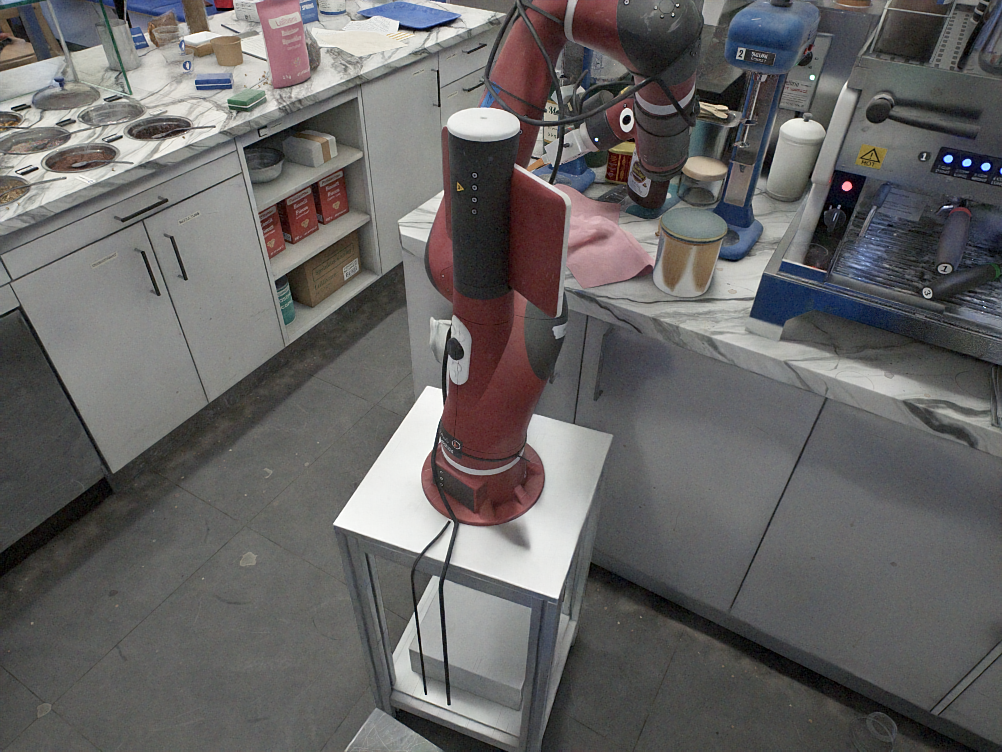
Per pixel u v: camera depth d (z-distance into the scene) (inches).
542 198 29.75
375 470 46.06
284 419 90.31
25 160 65.30
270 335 90.44
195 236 74.62
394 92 94.95
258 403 92.50
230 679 64.18
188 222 73.21
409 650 56.67
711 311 48.95
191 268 75.65
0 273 58.58
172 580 71.92
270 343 90.98
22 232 58.96
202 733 60.51
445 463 42.90
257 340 88.64
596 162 66.29
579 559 57.81
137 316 71.82
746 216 56.32
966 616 50.09
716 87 66.25
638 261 52.03
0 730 60.32
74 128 71.41
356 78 86.34
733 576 60.65
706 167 59.75
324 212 96.76
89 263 65.19
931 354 45.75
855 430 46.03
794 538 54.38
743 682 65.06
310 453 85.87
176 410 80.94
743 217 56.35
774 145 67.92
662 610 70.56
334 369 98.17
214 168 73.67
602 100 52.76
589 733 61.24
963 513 45.42
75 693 62.89
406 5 111.74
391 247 107.34
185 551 74.64
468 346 36.44
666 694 64.03
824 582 55.42
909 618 52.99
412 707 57.34
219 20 104.06
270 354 91.74
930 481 45.32
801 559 55.28
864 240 45.32
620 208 60.53
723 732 61.56
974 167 36.66
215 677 64.29
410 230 56.79
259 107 77.11
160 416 79.16
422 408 50.72
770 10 44.25
